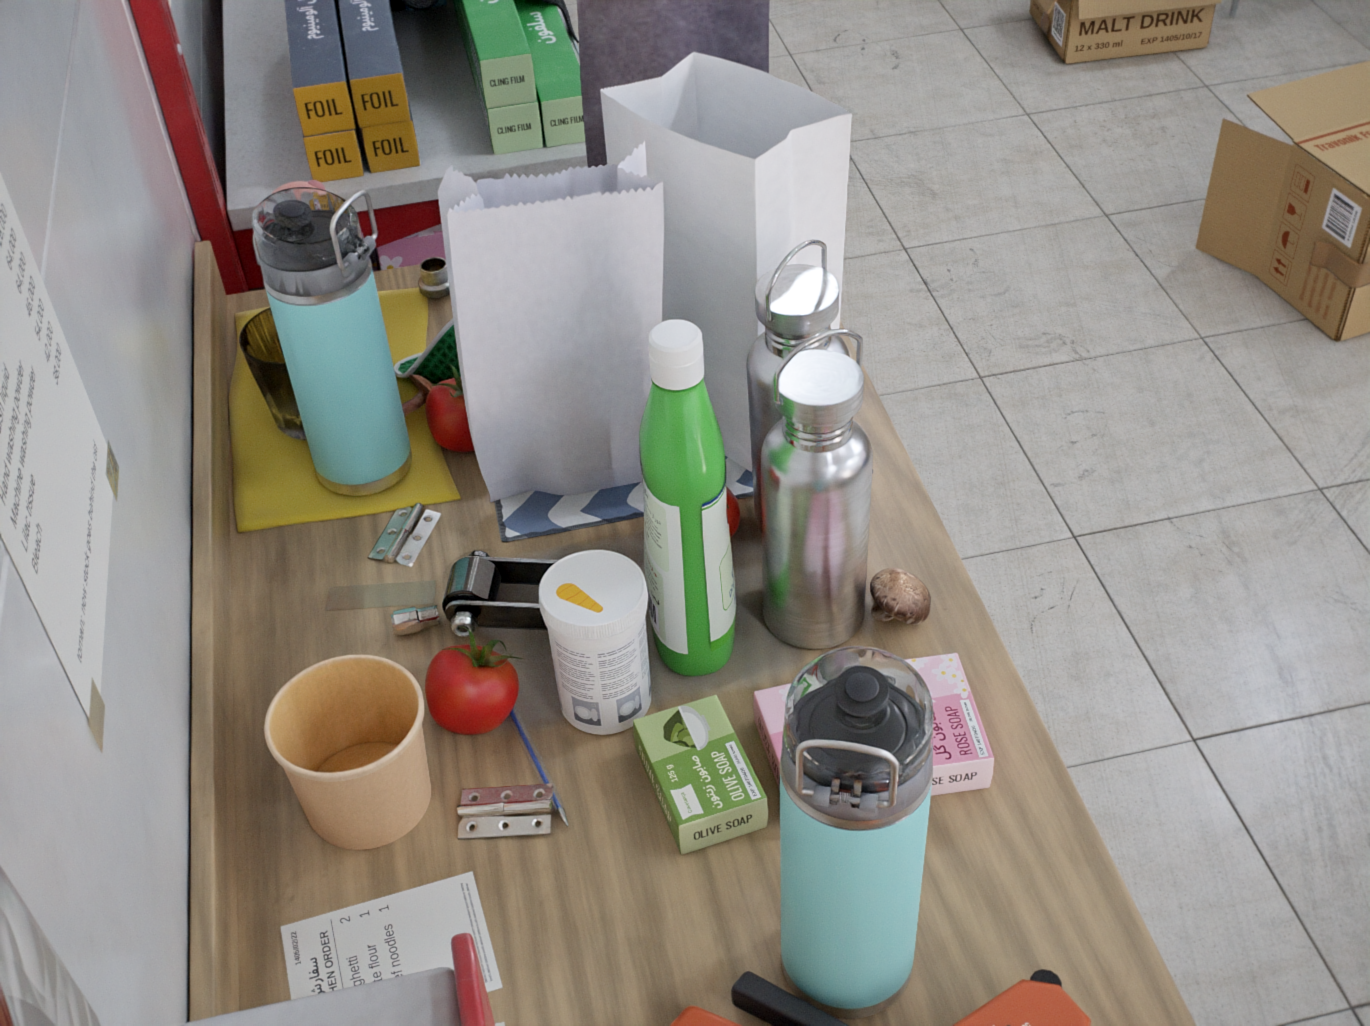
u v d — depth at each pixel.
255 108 1.625
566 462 1.201
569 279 1.083
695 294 1.171
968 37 3.562
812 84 3.435
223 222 1.467
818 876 0.809
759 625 1.128
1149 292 2.829
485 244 1.055
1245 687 2.160
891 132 3.273
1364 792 2.026
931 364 2.706
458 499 1.239
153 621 0.965
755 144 1.191
